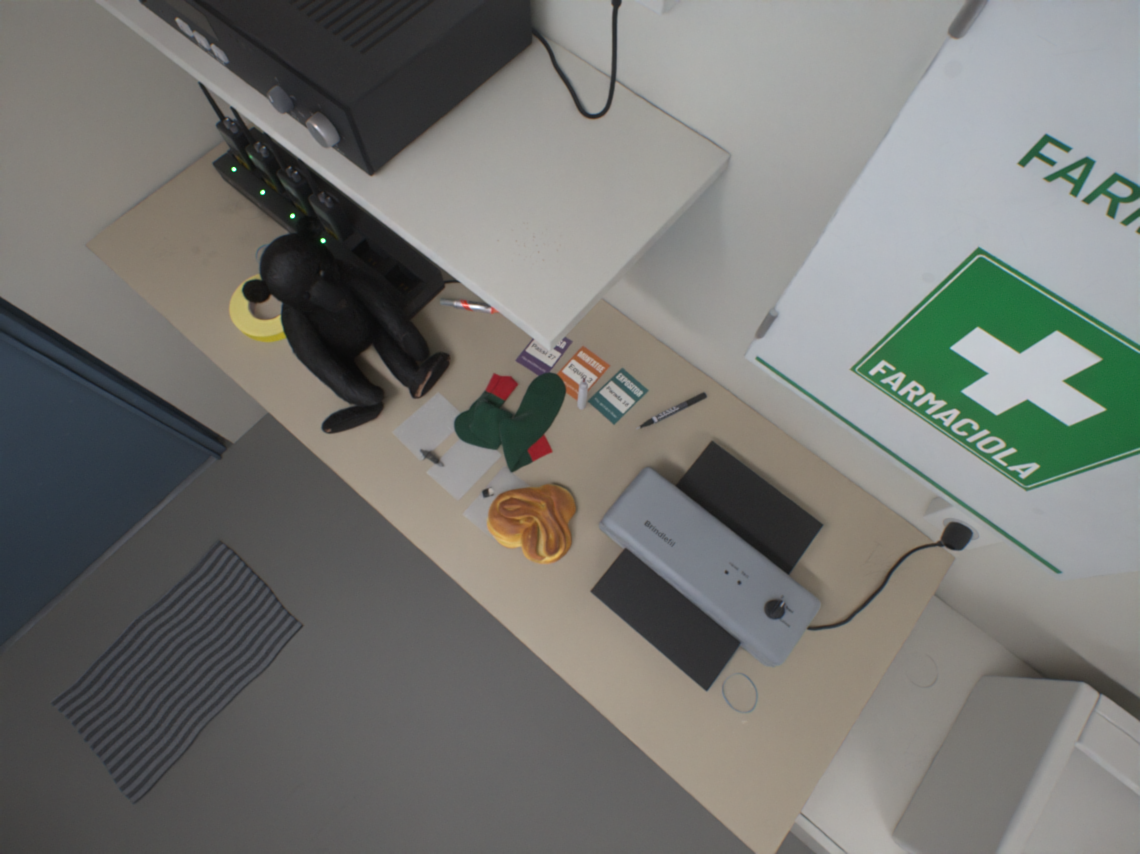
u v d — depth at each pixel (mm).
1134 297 384
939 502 944
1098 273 388
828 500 1086
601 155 723
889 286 505
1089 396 457
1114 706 916
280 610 1845
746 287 897
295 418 1114
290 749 1730
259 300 916
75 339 1356
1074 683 942
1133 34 295
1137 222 352
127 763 1702
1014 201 389
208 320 1178
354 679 1795
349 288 1017
